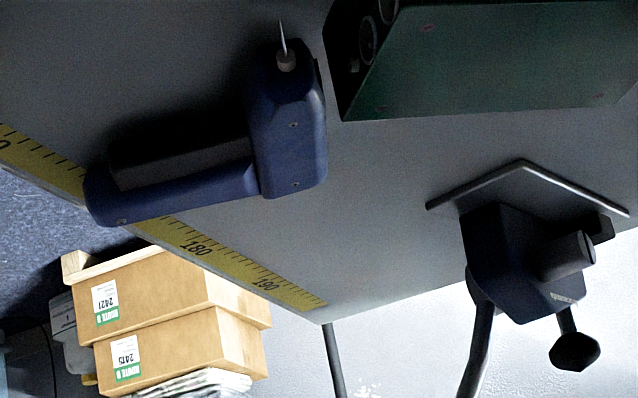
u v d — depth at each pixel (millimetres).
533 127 614
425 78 434
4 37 440
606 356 2754
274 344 3135
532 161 659
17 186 2540
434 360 2933
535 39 421
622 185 725
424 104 454
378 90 436
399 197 673
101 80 484
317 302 838
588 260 679
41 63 462
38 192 2589
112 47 461
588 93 473
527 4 396
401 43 405
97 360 2893
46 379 3425
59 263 3021
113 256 3046
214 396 2796
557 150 651
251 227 674
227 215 650
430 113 463
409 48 409
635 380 2713
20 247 2870
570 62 444
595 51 439
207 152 517
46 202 2647
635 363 2722
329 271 778
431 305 2972
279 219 671
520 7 397
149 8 440
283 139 502
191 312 2832
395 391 2957
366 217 694
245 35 471
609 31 426
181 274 2825
